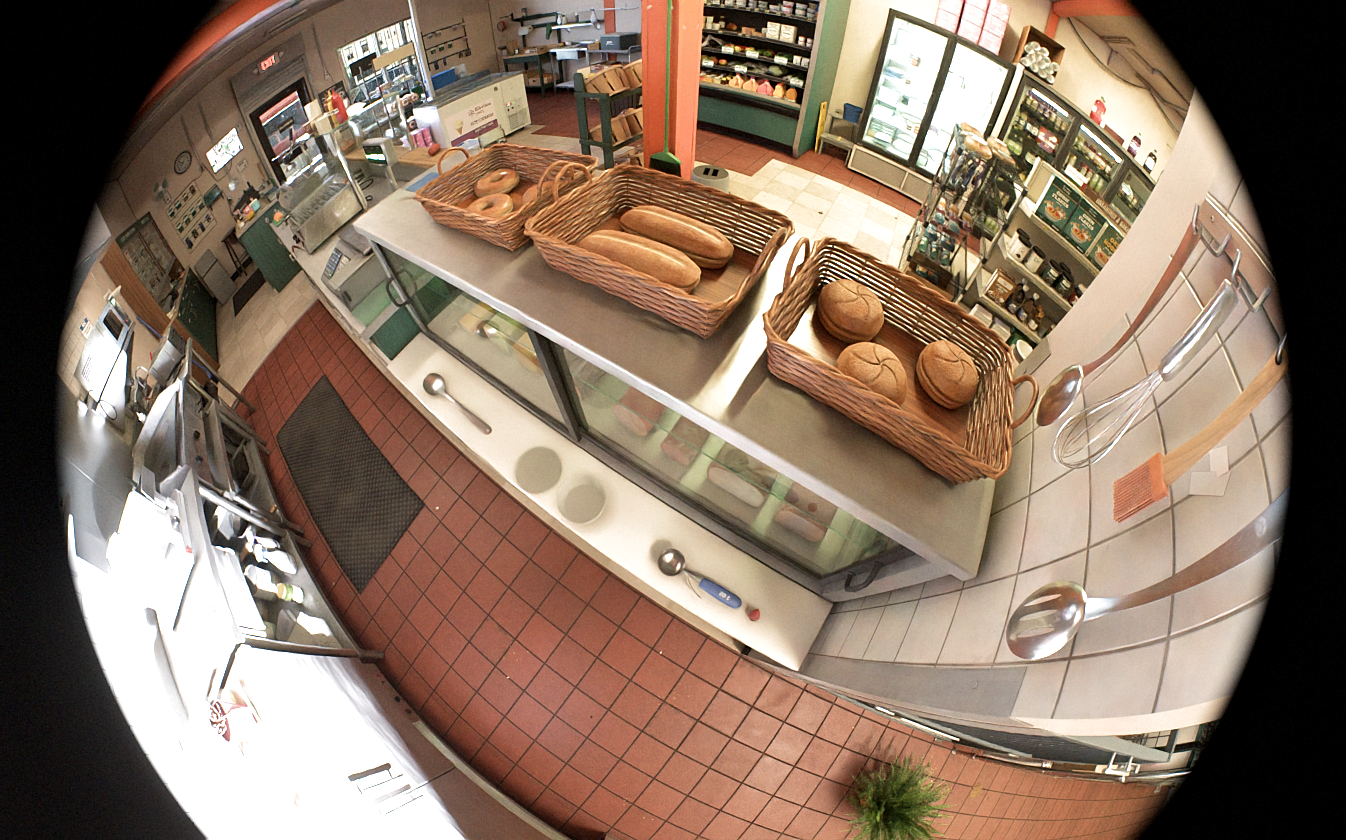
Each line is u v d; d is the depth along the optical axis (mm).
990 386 435
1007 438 350
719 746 1182
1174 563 88
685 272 503
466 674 1268
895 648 466
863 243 2674
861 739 1159
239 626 544
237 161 1901
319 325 2221
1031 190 1309
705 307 420
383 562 1461
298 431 1760
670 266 499
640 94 3594
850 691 542
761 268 456
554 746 1155
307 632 945
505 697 1239
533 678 1292
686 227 538
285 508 1519
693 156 2503
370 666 1079
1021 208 1385
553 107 4334
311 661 740
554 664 1328
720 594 778
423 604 1393
